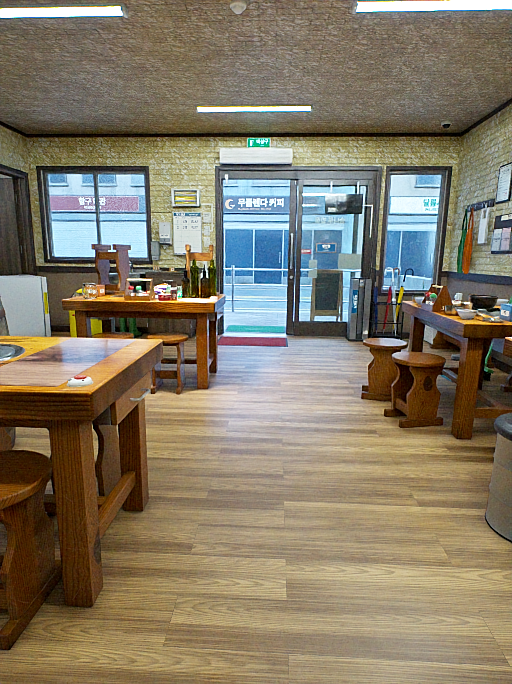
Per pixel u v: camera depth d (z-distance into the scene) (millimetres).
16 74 3668
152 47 3164
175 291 3345
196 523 1730
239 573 1460
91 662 1135
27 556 1240
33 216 5712
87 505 1257
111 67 3510
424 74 3574
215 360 3938
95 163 5530
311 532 1682
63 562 1282
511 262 4049
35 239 5762
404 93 3990
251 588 1394
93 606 1316
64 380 1188
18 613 1205
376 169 5339
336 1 2570
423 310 3017
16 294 3833
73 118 4836
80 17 2775
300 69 3506
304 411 3001
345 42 3058
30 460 1317
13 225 5550
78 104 4383
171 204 5577
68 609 1303
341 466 2216
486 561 1532
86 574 1286
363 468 2198
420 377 2676
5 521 1142
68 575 1290
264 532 1678
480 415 2553
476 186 4799
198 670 1116
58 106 4449
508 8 2546
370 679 1098
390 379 3198
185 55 3284
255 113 4596
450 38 2986
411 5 2540
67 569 1286
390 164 5339
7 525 1166
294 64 3416
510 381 3474
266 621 1269
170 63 3424
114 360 1424
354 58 3302
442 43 3056
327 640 1208
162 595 1361
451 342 4883
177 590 1382
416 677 1104
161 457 2292
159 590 1382
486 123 4606
